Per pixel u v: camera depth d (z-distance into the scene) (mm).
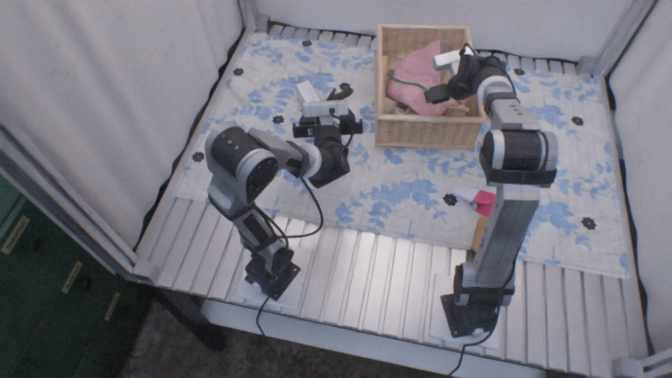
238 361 1582
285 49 1368
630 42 1194
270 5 1396
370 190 1082
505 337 893
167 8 985
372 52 1353
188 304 1222
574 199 1058
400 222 1033
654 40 1071
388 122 1077
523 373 1321
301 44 1379
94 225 805
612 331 888
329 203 1065
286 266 908
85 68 773
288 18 1415
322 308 940
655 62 1035
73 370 1263
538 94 1247
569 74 1290
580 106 1220
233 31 1366
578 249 987
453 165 1118
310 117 963
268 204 1066
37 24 649
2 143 573
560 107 1219
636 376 807
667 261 867
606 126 1179
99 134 837
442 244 1001
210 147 610
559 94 1246
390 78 1196
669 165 918
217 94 1270
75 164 777
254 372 1561
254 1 1362
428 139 1126
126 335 1524
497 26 1282
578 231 1011
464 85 838
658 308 871
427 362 1345
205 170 1124
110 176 898
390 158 1134
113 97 858
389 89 1183
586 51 1282
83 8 734
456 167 1115
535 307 919
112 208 906
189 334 1637
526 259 977
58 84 716
